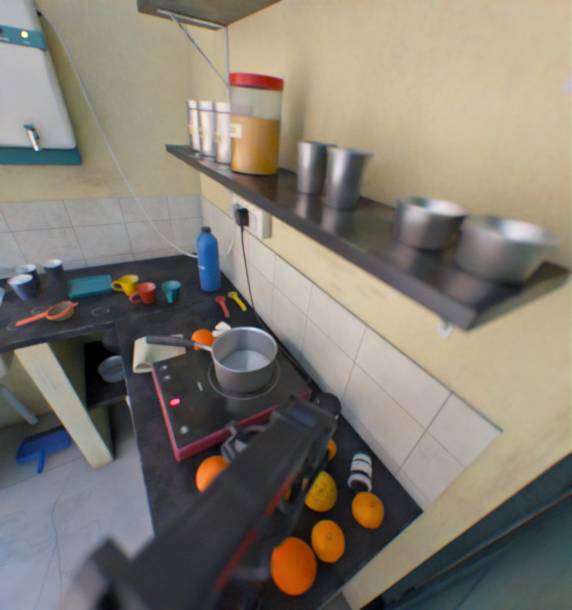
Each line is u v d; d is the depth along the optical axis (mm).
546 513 471
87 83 986
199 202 1393
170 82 1099
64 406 1102
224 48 838
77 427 1188
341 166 395
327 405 651
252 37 703
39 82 810
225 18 728
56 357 988
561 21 269
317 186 498
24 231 1110
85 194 1151
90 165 1110
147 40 1005
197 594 164
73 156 983
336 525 512
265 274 958
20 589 1025
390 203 480
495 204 351
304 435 311
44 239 1156
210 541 190
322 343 756
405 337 523
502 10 302
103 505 1259
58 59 924
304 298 778
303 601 457
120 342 910
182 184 1317
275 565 450
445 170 391
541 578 289
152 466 607
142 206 1274
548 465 372
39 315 946
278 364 805
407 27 388
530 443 384
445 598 534
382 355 572
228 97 893
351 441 695
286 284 847
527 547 403
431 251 313
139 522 1219
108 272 1270
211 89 987
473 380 431
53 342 1002
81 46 934
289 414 331
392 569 752
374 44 435
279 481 250
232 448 447
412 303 492
